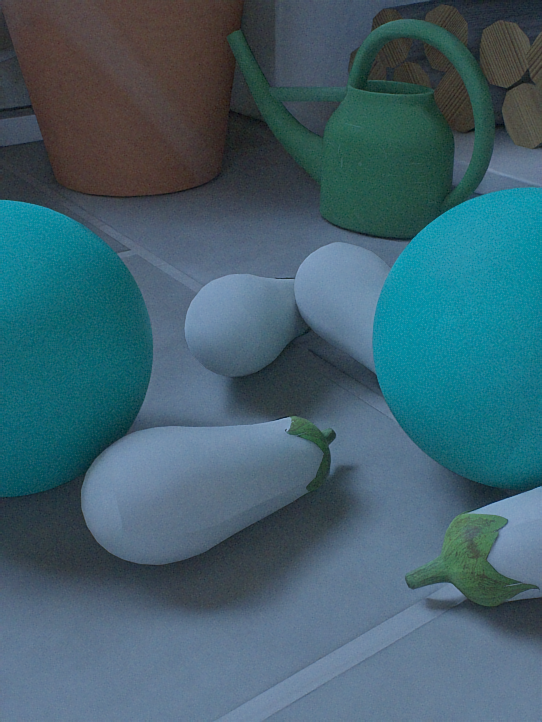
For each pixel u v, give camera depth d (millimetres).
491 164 1063
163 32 954
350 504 531
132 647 431
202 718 394
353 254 632
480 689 406
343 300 619
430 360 454
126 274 508
